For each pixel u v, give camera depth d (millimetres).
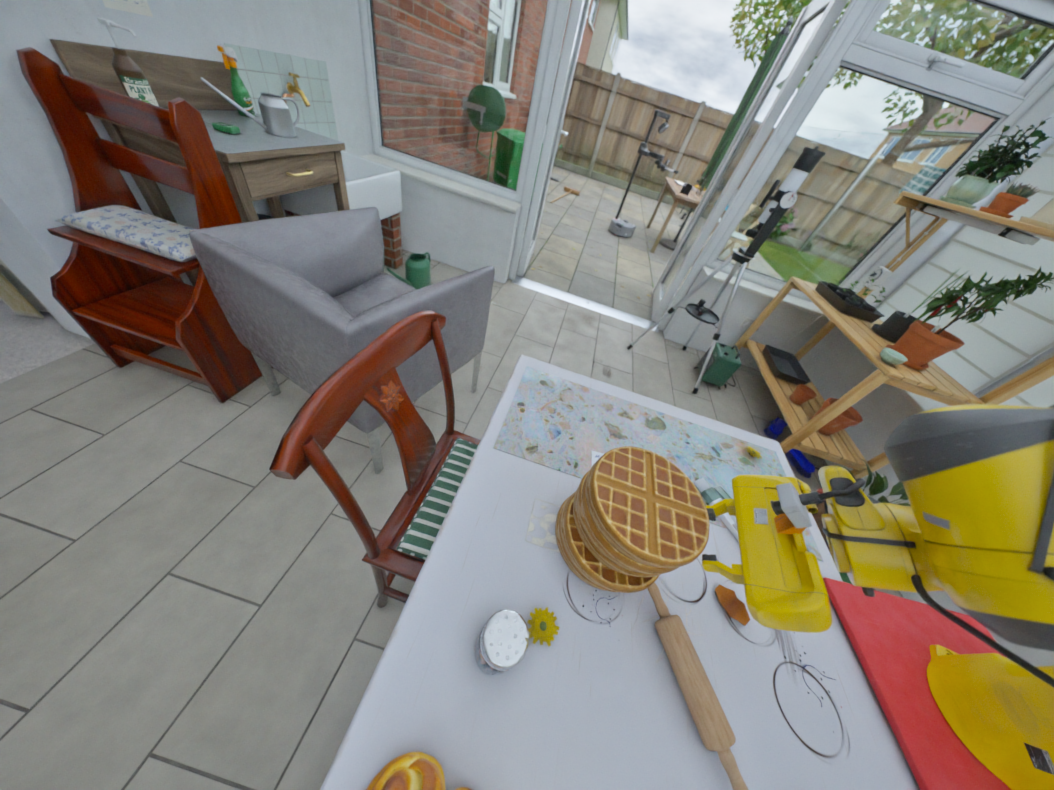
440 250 2693
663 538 402
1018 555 223
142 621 860
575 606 489
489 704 391
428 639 421
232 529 1052
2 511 950
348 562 1064
